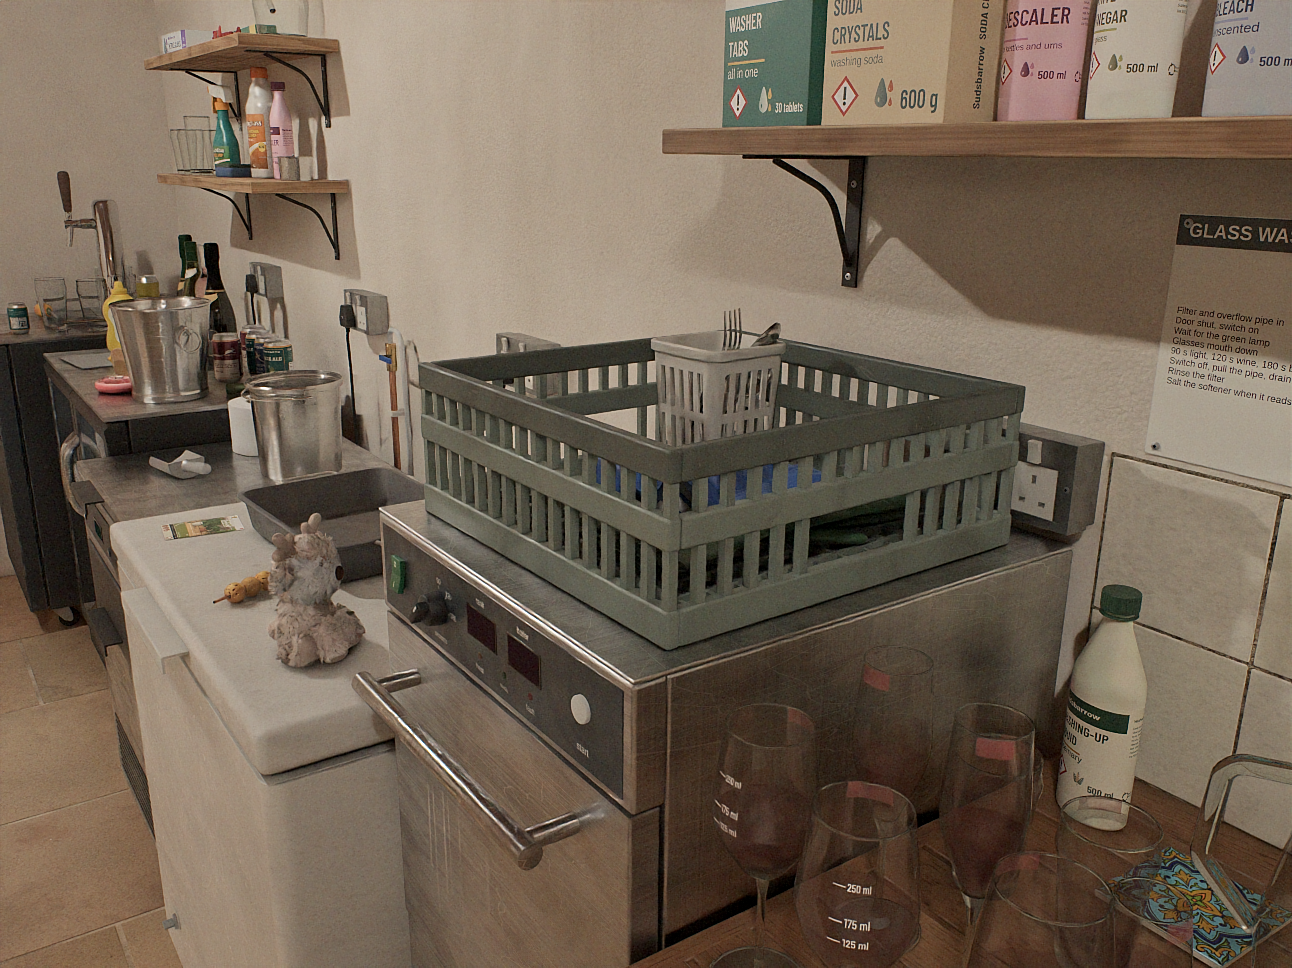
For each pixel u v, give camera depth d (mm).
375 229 2409
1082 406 1039
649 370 1623
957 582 929
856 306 1259
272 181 2403
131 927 2129
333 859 1251
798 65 1073
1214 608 958
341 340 2701
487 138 1922
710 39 1394
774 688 830
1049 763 1077
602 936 846
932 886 894
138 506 2003
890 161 1184
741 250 1409
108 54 3660
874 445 877
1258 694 937
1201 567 962
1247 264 891
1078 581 1073
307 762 1205
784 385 1215
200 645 1377
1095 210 996
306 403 2113
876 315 1236
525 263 1880
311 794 1215
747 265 1404
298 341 2984
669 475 754
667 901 820
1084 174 1000
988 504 986
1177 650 993
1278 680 921
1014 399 968
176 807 1719
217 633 1408
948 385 1030
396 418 2405
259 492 1796
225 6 3050
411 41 2111
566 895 887
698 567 792
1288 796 930
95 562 2262
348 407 2736
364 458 2331
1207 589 961
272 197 2973
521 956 985
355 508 1894
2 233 3612
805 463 832
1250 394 906
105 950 2067
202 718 1416
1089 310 1017
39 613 3563
